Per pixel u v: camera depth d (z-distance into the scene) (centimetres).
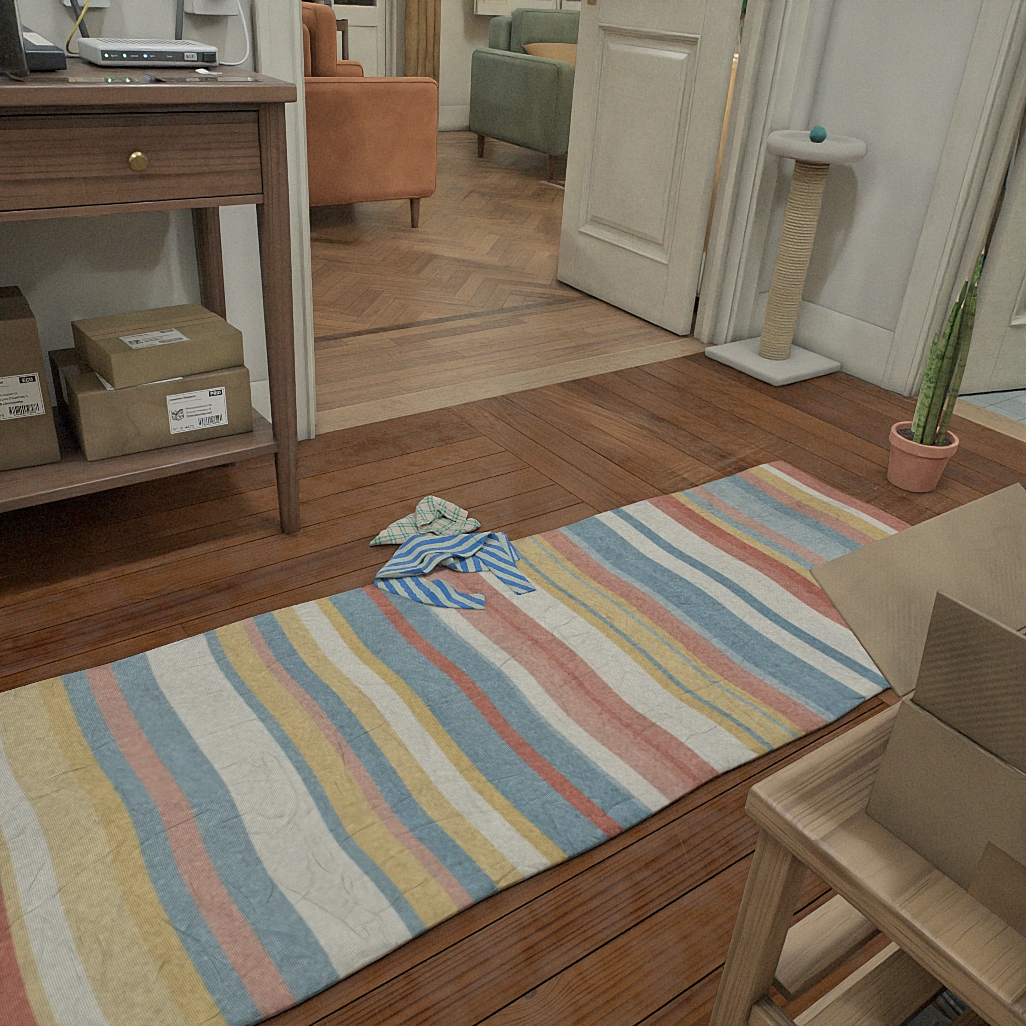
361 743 140.3
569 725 146.4
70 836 122.5
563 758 139.9
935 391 213.8
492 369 276.3
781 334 285.8
